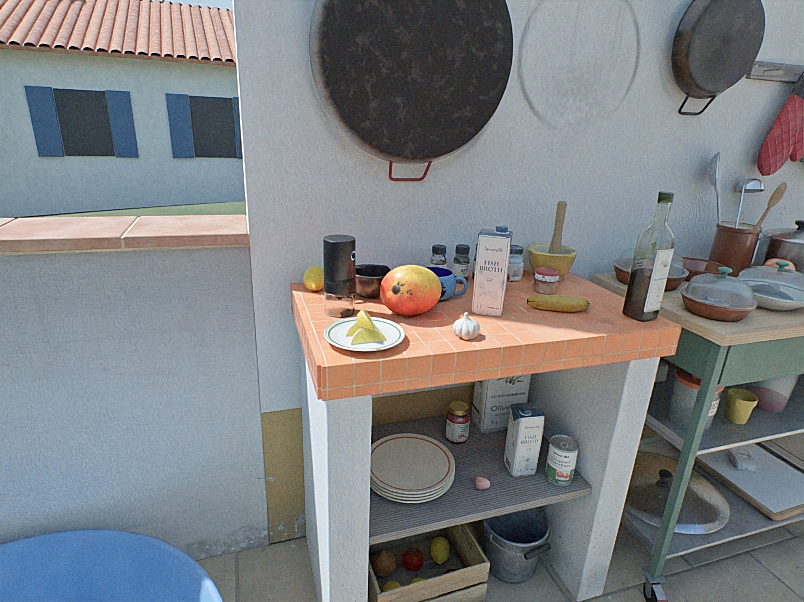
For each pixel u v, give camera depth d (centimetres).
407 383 94.8
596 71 136.3
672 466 169.0
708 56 136.8
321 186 123.7
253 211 120.7
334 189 125.0
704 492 157.9
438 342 99.3
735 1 132.2
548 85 133.3
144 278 118.2
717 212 157.3
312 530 137.5
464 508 121.9
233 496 146.4
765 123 161.0
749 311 117.8
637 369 116.7
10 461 123.0
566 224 150.3
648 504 152.4
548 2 125.7
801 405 148.9
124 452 131.4
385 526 115.4
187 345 126.9
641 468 166.6
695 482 161.9
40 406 120.7
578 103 137.9
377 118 114.7
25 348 115.3
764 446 184.9
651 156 151.5
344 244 103.3
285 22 109.2
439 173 132.2
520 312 116.9
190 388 131.0
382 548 154.8
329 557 107.0
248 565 148.7
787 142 159.0
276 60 111.2
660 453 180.9
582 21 130.2
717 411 143.7
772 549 163.2
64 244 108.8
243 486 146.3
